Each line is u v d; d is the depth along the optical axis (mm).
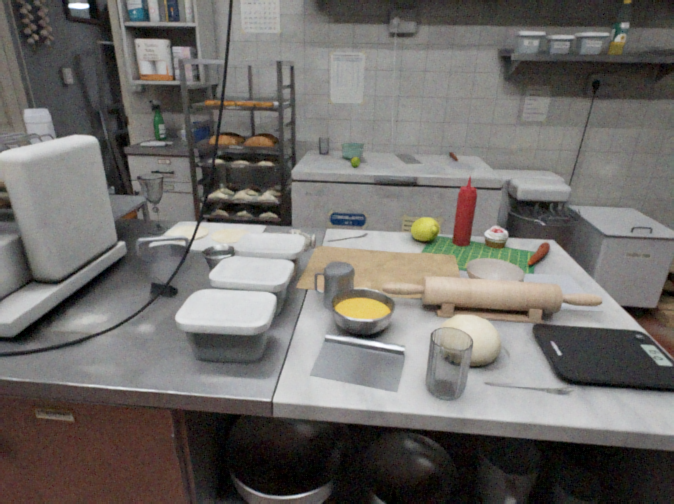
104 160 4233
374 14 2569
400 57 2646
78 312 914
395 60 2655
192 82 2566
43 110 1261
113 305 943
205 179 2510
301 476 1024
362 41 2631
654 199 2834
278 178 3017
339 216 2360
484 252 1247
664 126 2658
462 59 2618
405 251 1251
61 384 714
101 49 4094
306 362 775
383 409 673
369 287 1039
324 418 689
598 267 2470
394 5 2541
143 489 827
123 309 929
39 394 727
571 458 1091
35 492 862
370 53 2653
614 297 2530
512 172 2698
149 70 2601
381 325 819
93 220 1013
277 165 2410
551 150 2775
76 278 965
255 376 738
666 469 758
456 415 664
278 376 740
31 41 3186
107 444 788
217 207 2666
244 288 862
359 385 722
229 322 722
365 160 2555
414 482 1014
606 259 2444
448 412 669
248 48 2707
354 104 2778
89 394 716
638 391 721
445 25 2556
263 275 895
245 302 792
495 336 772
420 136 2817
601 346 806
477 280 921
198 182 2412
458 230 1272
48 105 3470
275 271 913
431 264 1163
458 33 2566
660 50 2296
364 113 2794
